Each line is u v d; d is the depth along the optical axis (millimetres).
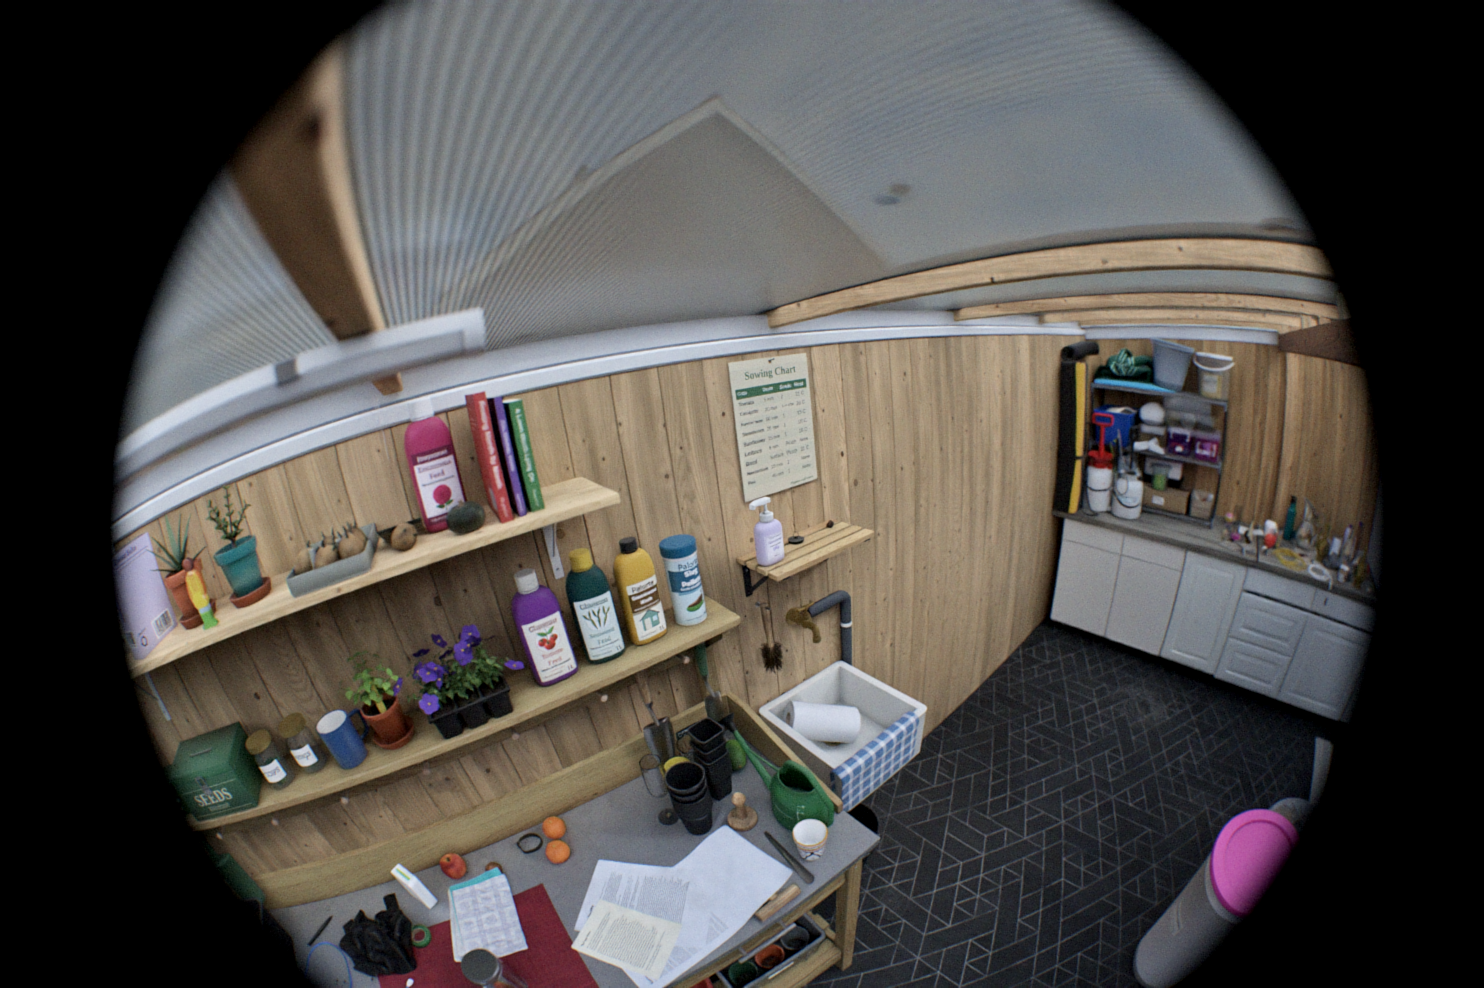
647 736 1215
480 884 908
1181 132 192
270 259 211
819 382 1462
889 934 1445
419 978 613
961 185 407
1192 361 2267
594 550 1157
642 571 1107
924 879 1655
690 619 1207
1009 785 2016
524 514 855
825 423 1511
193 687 573
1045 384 2491
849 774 1277
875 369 1599
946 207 486
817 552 1372
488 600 1023
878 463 1702
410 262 352
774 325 1328
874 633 1909
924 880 1650
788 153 322
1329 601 1351
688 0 131
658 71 187
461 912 818
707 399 1252
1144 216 434
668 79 197
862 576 1780
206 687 600
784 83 216
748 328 1311
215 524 606
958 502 2090
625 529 1194
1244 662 1898
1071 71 167
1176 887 1148
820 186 405
